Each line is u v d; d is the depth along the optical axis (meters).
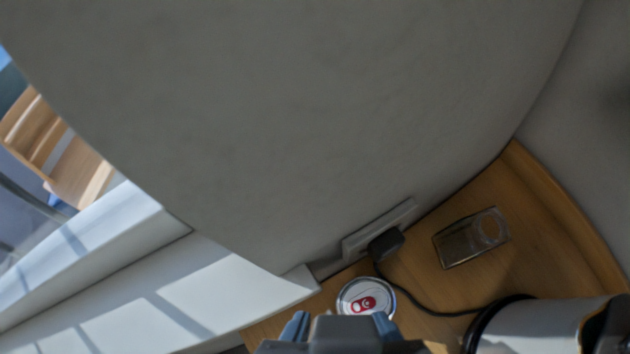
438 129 0.148
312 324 0.313
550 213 0.343
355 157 0.119
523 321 0.183
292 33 0.055
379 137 0.117
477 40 0.094
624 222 0.188
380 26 0.066
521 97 0.222
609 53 0.140
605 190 0.222
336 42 0.064
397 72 0.086
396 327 0.125
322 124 0.089
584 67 0.190
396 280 0.335
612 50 0.133
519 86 0.187
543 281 0.280
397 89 0.095
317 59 0.065
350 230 0.214
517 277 0.298
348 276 0.348
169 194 0.074
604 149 0.207
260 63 0.058
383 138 0.119
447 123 0.149
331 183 0.127
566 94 0.242
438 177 0.246
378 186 0.166
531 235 0.330
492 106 0.179
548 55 0.178
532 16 0.101
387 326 0.127
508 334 0.190
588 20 0.144
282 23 0.052
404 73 0.089
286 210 0.124
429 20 0.072
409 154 0.153
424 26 0.073
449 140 0.177
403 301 0.316
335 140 0.100
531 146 0.355
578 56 0.191
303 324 0.137
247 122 0.071
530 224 0.341
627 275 0.177
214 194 0.087
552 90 0.263
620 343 0.057
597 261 0.242
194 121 0.060
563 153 0.291
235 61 0.054
